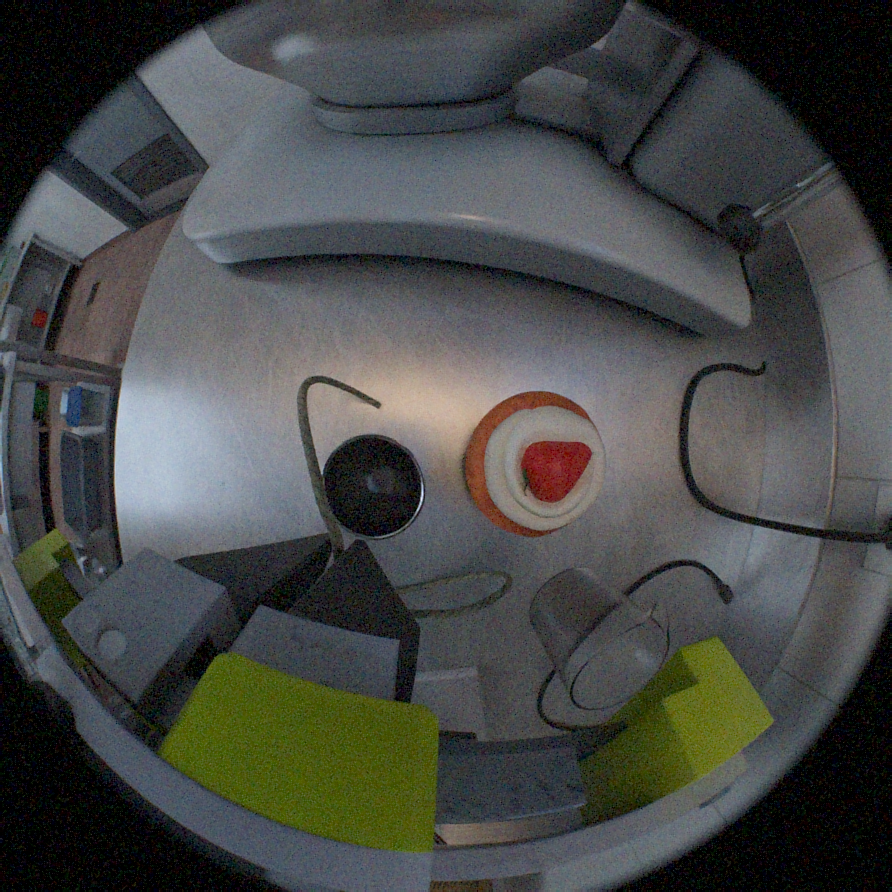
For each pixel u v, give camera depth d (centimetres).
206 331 19.0
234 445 19.1
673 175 10.2
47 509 100.8
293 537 19.2
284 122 13.1
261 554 6.9
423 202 13.4
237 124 58.4
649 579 19.3
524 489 12.7
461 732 18.2
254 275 19.1
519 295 19.5
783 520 15.9
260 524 19.1
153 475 18.8
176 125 40.3
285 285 19.2
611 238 13.6
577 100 12.7
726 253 13.9
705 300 14.0
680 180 10.3
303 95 13.1
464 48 5.1
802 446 14.5
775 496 17.7
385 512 16.4
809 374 13.3
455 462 19.4
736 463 20.0
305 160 13.2
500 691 19.5
